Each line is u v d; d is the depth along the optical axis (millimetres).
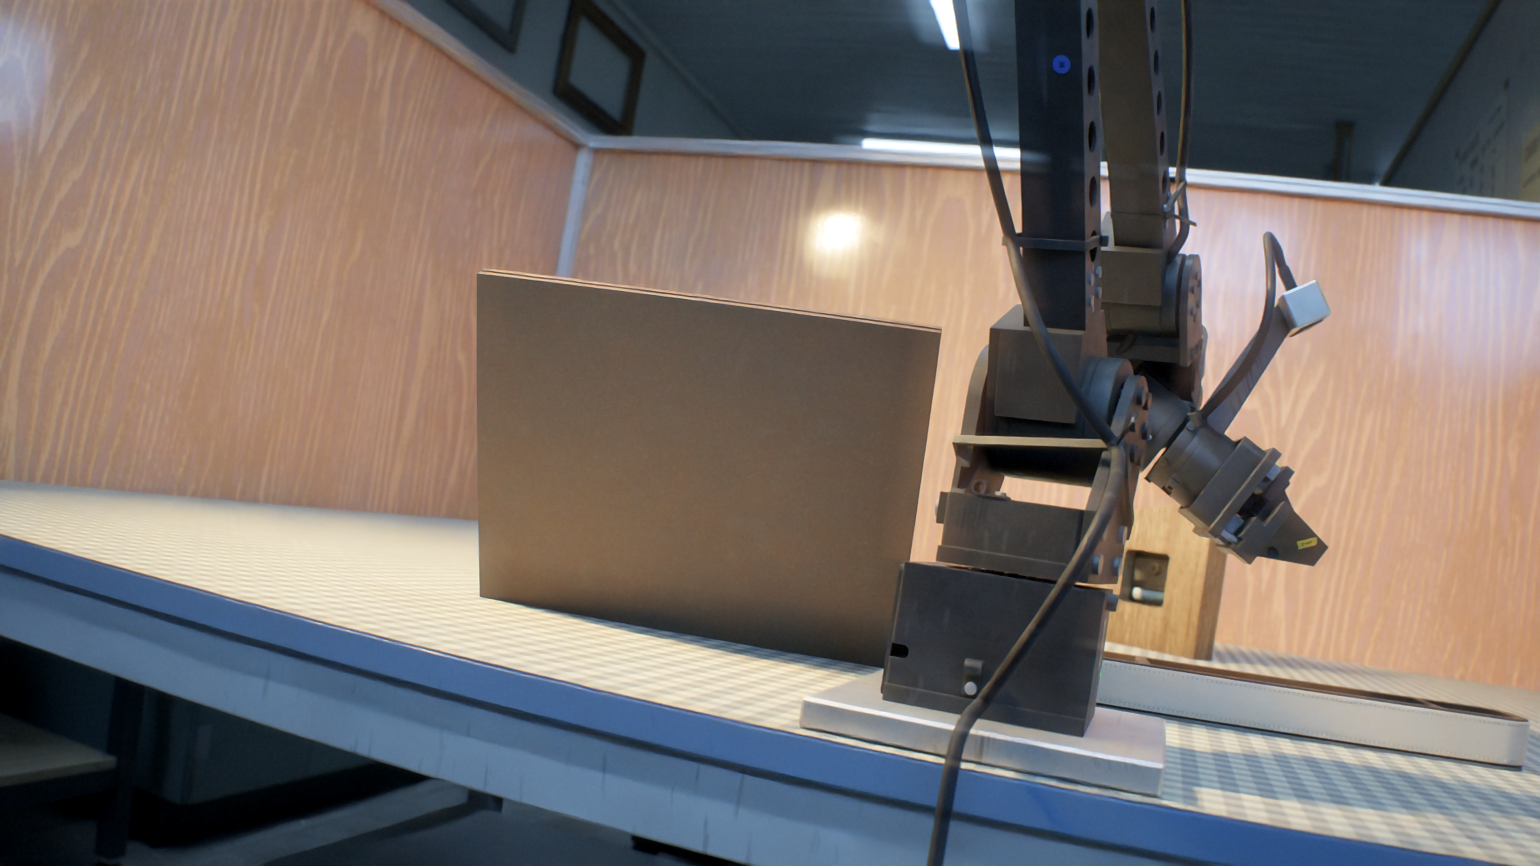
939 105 5434
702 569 804
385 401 1658
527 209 1945
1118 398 600
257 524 1124
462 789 2869
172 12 1203
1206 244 1728
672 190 2026
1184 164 746
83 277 1148
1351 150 4685
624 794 553
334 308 1531
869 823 515
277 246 1414
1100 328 610
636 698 547
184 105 1242
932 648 554
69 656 682
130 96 1170
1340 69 4215
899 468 752
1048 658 536
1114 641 1357
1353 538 1615
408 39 1592
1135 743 528
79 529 806
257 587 688
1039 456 600
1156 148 700
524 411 788
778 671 711
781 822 528
